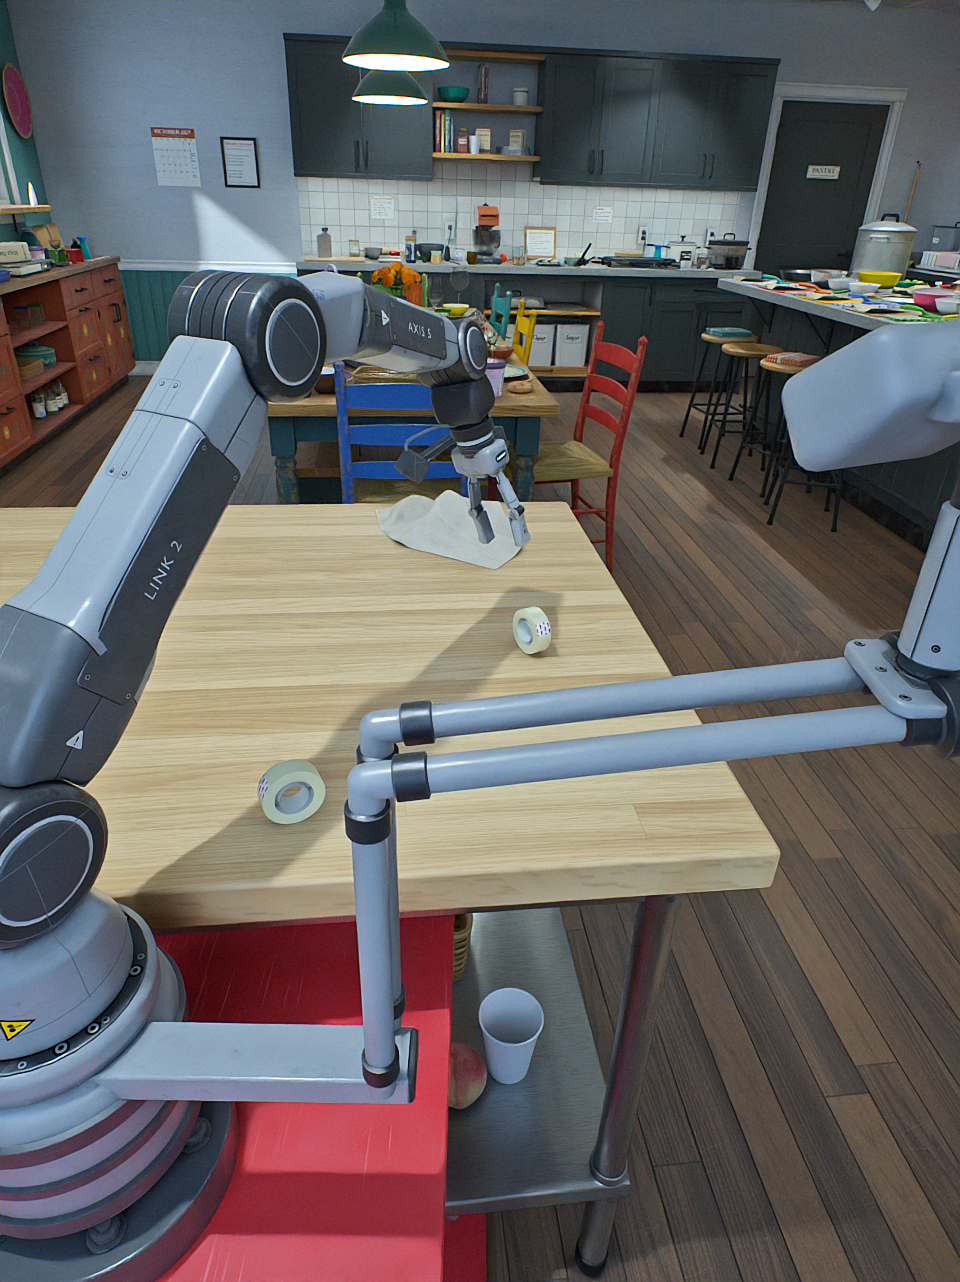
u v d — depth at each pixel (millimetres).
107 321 5621
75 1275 531
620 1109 944
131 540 470
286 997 769
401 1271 577
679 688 407
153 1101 538
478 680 917
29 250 4815
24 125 5415
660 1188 1248
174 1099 507
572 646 993
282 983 783
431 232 6174
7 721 440
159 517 480
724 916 1726
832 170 6281
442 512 1271
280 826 699
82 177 5761
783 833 1959
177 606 1058
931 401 335
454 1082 1064
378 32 2496
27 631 452
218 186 5881
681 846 691
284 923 744
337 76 5377
